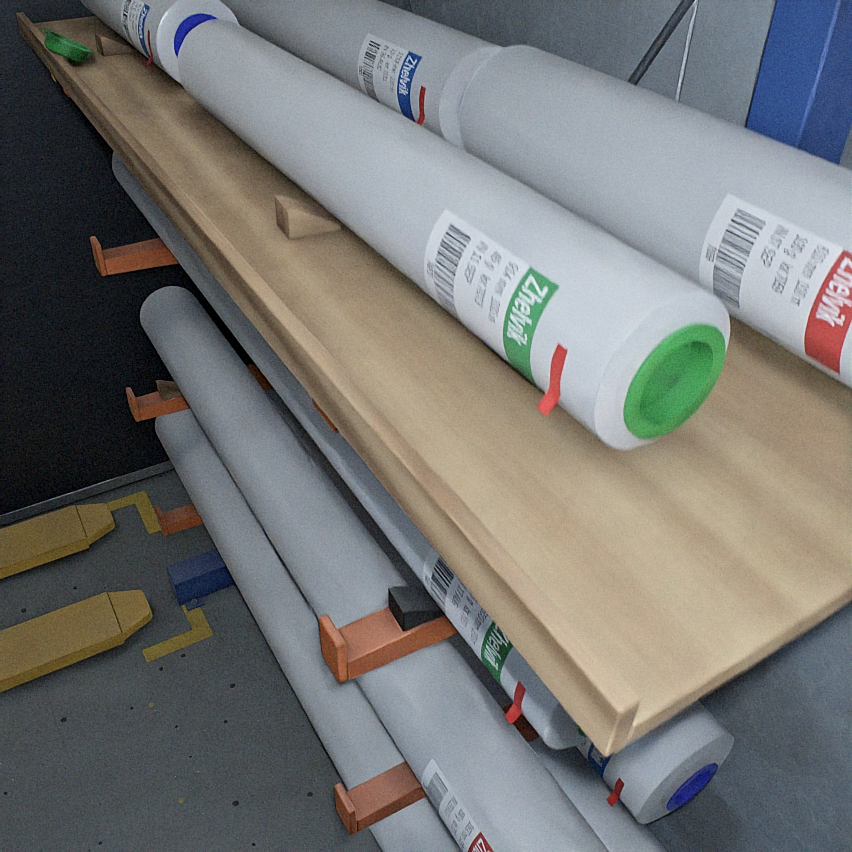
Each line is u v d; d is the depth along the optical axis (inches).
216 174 39.20
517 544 20.36
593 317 21.25
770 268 25.24
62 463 96.92
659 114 29.81
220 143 42.68
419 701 44.11
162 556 94.59
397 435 22.10
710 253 27.11
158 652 83.99
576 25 45.13
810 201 24.68
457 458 22.92
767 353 27.73
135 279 89.07
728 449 23.54
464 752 41.58
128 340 92.69
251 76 37.82
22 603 88.38
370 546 53.23
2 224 78.46
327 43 47.54
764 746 49.68
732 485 22.30
